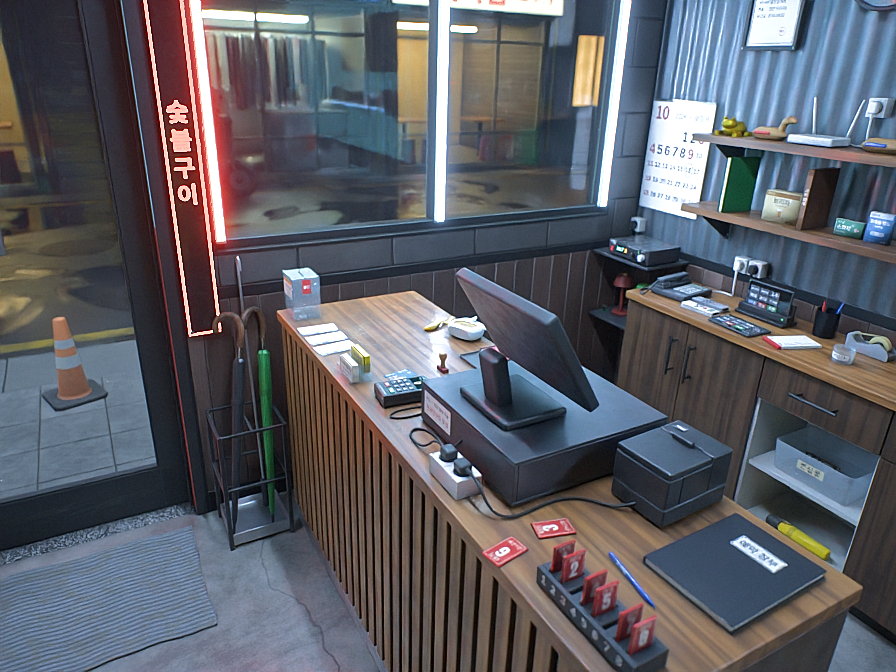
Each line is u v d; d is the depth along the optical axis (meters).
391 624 1.839
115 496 2.628
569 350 1.293
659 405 2.872
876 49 2.242
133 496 2.665
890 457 2.041
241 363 2.434
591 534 1.270
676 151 3.026
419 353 2.041
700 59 2.860
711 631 1.059
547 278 3.185
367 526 1.867
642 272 3.349
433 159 2.717
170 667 2.039
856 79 2.309
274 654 2.094
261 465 2.670
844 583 1.168
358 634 2.175
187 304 2.370
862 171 2.339
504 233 2.968
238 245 2.442
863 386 2.072
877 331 2.381
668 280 2.854
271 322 2.574
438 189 2.730
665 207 3.134
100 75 2.114
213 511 2.743
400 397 1.717
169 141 2.159
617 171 3.165
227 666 2.048
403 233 2.720
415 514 1.527
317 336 2.139
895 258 2.100
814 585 1.161
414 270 2.806
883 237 2.204
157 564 2.444
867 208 2.344
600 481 1.434
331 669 2.048
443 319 2.319
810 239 2.335
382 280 2.748
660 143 3.100
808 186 2.335
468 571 1.324
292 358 2.329
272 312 2.562
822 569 1.175
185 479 2.750
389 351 2.049
